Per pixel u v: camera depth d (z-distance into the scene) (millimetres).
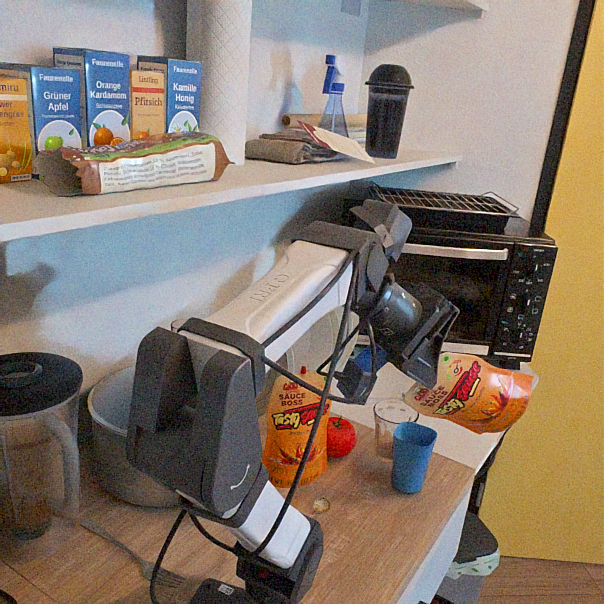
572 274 1655
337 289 568
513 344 1382
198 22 913
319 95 1369
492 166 1579
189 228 1116
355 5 1394
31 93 706
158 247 1061
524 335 1372
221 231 1198
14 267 834
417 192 1538
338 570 809
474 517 1821
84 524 842
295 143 1070
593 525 1955
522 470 1884
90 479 938
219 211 1177
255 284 529
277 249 1388
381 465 1041
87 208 626
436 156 1446
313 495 950
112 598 734
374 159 1273
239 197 818
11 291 840
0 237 541
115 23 869
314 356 1179
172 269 1106
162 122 880
